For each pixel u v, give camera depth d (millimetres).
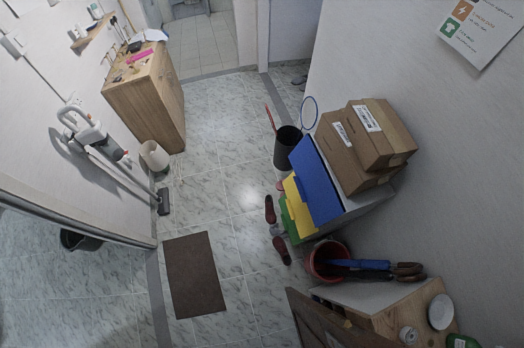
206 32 2955
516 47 168
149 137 1441
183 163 1683
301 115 1279
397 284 577
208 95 2092
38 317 994
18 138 416
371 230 813
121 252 1319
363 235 888
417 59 391
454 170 373
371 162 466
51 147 568
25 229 1363
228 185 1578
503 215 255
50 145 563
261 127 1848
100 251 1314
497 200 267
